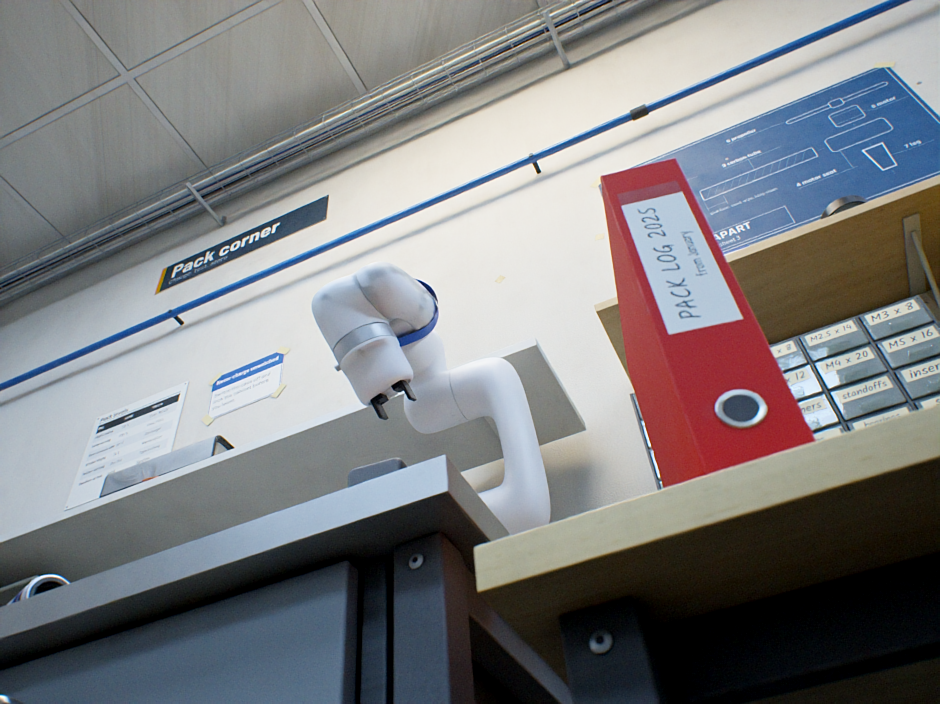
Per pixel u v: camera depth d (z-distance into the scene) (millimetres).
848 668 369
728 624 399
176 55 2377
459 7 2339
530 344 1249
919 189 1180
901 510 354
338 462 1411
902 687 492
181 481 1419
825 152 1639
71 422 2210
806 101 1771
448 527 575
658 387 526
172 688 573
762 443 406
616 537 366
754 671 380
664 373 476
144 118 2509
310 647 545
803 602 391
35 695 626
